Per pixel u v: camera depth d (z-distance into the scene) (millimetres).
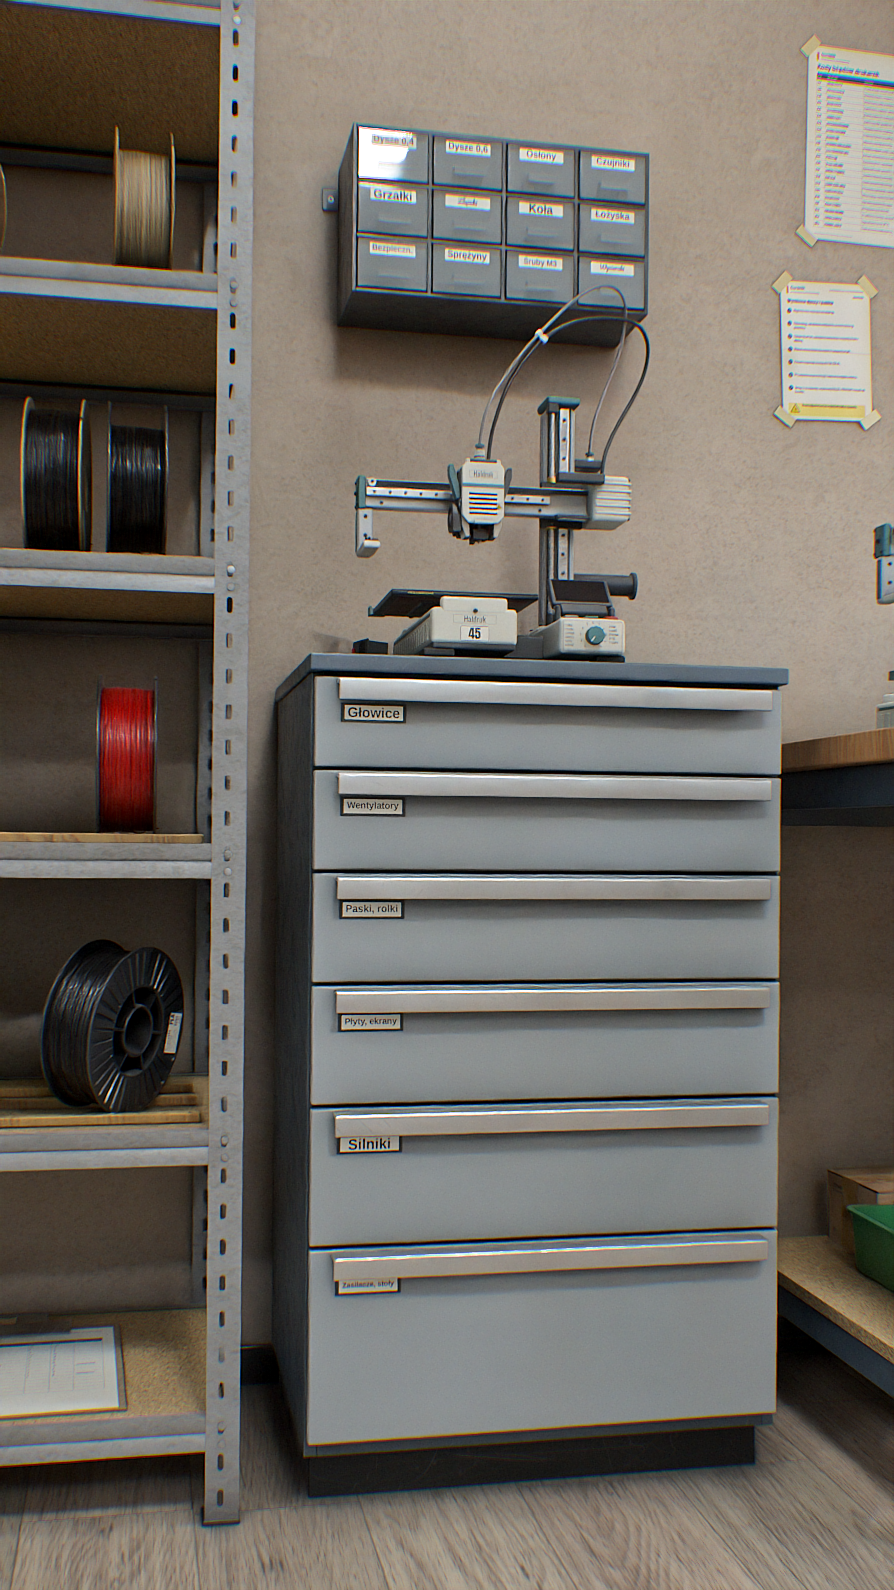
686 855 1857
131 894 2159
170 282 1736
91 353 1981
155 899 2166
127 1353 1950
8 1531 1716
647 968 1846
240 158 1752
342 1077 1771
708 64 2341
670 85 2328
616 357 2118
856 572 2385
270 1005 2198
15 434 2131
